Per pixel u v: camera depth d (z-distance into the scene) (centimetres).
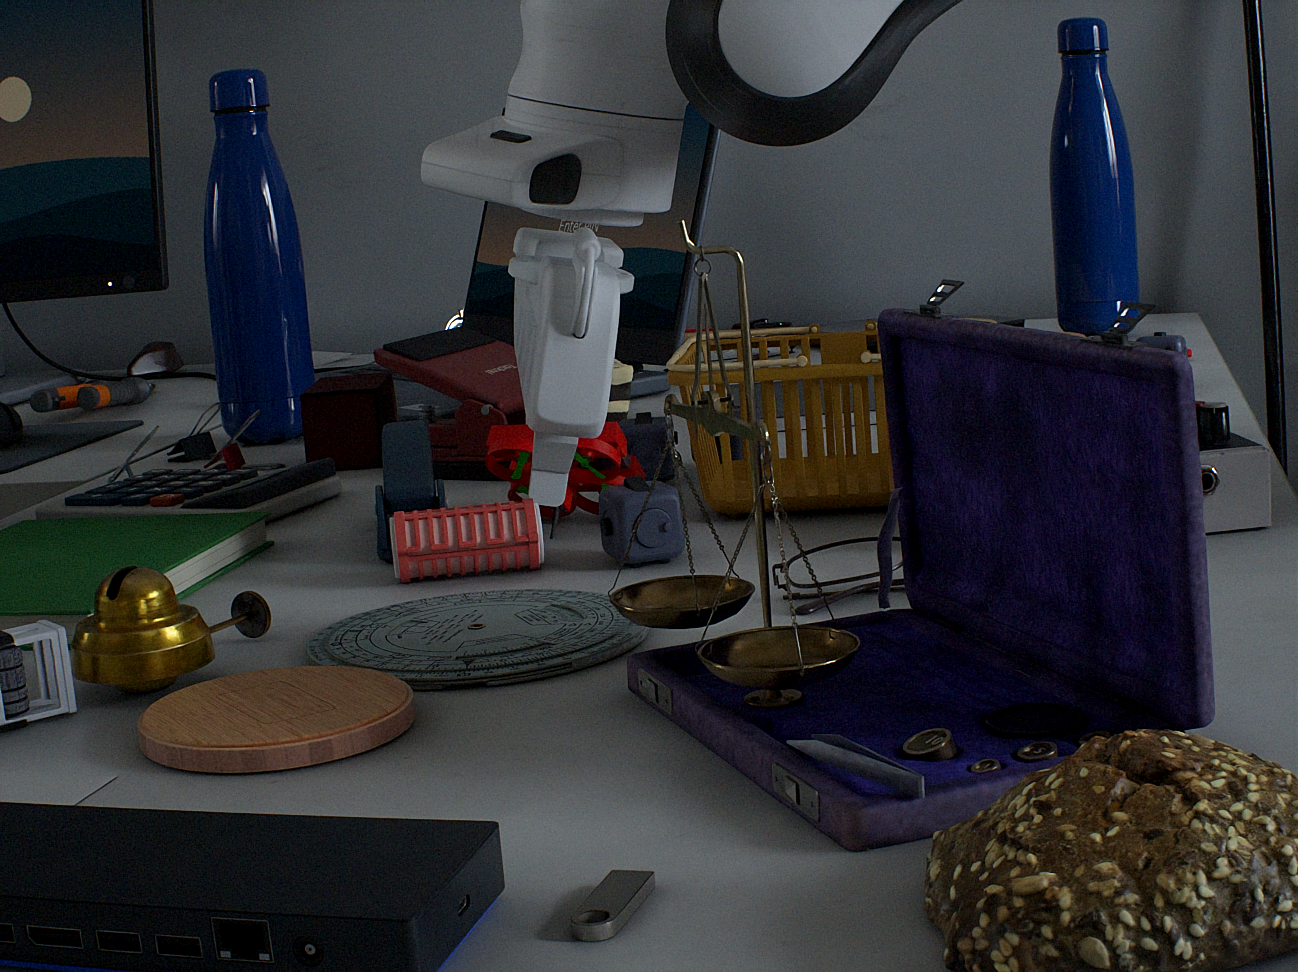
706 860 56.7
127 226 174.6
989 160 182.9
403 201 194.6
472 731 70.6
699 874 55.6
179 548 97.6
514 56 189.8
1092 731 61.7
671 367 100.7
